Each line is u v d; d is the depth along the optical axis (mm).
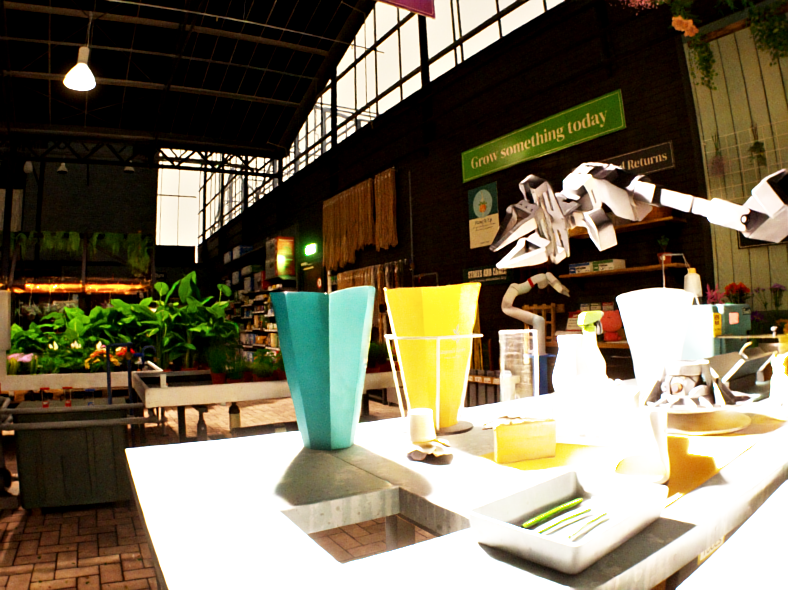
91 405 2886
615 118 4298
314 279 10105
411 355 1064
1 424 2535
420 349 1049
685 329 1463
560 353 1323
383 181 7529
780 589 357
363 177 8108
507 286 5573
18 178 15391
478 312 5638
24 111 8704
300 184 10990
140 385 2878
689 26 1538
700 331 1418
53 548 2218
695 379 960
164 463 827
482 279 5911
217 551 493
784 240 3048
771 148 3122
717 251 3544
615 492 579
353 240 8408
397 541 1093
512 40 5523
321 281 9805
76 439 2776
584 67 4685
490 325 5807
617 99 4263
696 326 1430
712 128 3518
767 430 835
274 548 507
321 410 928
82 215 15943
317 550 501
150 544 538
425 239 6888
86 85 7301
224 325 7682
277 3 8134
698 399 927
